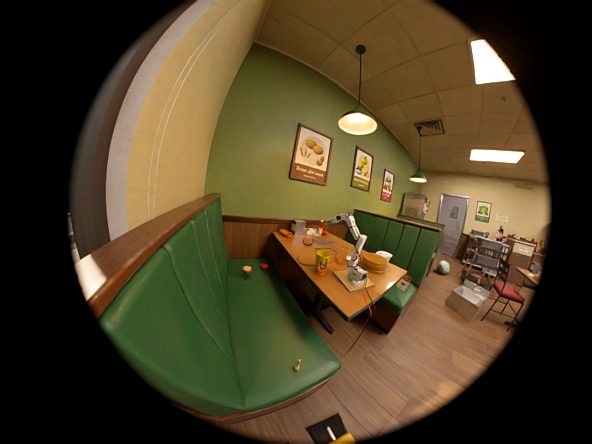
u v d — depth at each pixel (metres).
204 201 0.500
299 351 0.396
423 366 0.378
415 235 1.102
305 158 1.336
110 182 0.104
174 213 0.254
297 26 0.586
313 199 1.484
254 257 1.221
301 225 1.277
